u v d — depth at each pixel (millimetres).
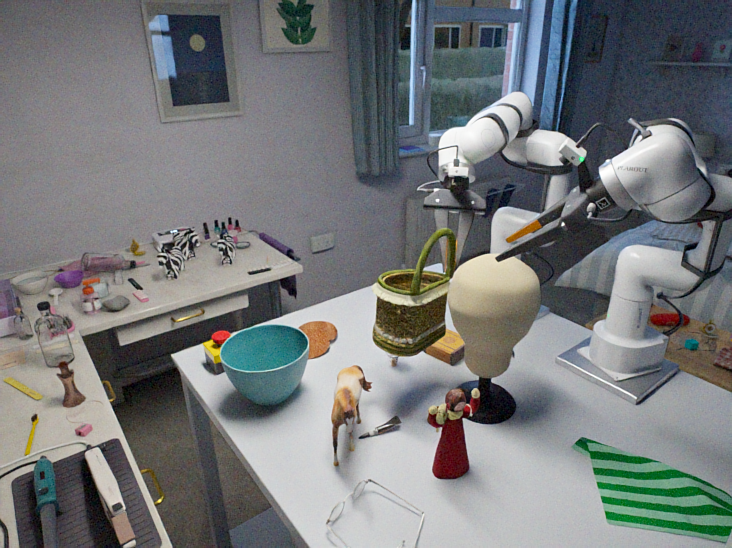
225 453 2149
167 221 2444
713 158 3843
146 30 2113
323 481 879
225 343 1067
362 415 1033
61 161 2101
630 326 1087
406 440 967
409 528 793
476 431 988
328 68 2685
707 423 1002
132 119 2207
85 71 2048
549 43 3666
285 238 2874
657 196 694
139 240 2395
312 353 1226
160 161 2334
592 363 1159
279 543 1502
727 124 3715
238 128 2502
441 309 1025
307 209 2898
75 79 2036
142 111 2220
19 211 2070
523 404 1060
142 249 2231
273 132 2619
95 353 2306
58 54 1977
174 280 1936
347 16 2554
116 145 2203
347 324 1367
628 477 877
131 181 2288
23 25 1885
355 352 1243
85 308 1680
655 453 931
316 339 1260
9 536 933
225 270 2016
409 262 3437
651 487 857
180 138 2353
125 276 1974
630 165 699
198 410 1285
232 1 2276
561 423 1006
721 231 878
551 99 3632
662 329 2149
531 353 1232
